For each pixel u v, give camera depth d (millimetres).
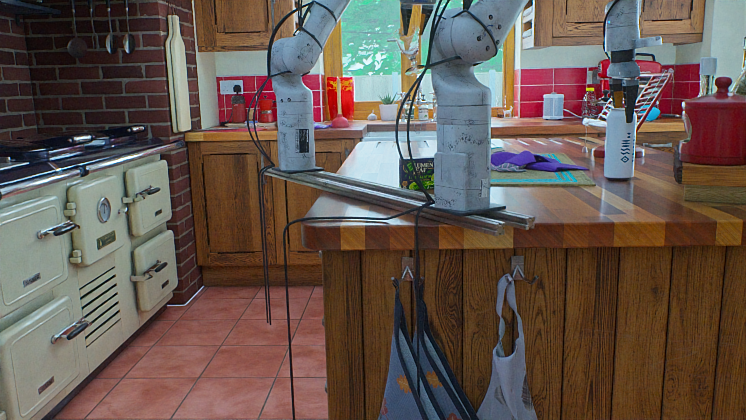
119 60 3103
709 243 1038
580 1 3468
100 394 2382
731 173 1108
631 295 1102
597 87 3878
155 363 2640
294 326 3009
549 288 1106
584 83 3877
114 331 2629
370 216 1127
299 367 2568
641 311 1107
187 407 2269
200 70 3657
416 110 4146
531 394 1146
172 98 3147
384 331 1134
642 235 1040
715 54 3399
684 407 1139
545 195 1290
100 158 2470
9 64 2968
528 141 2442
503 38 999
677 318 1107
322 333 2916
